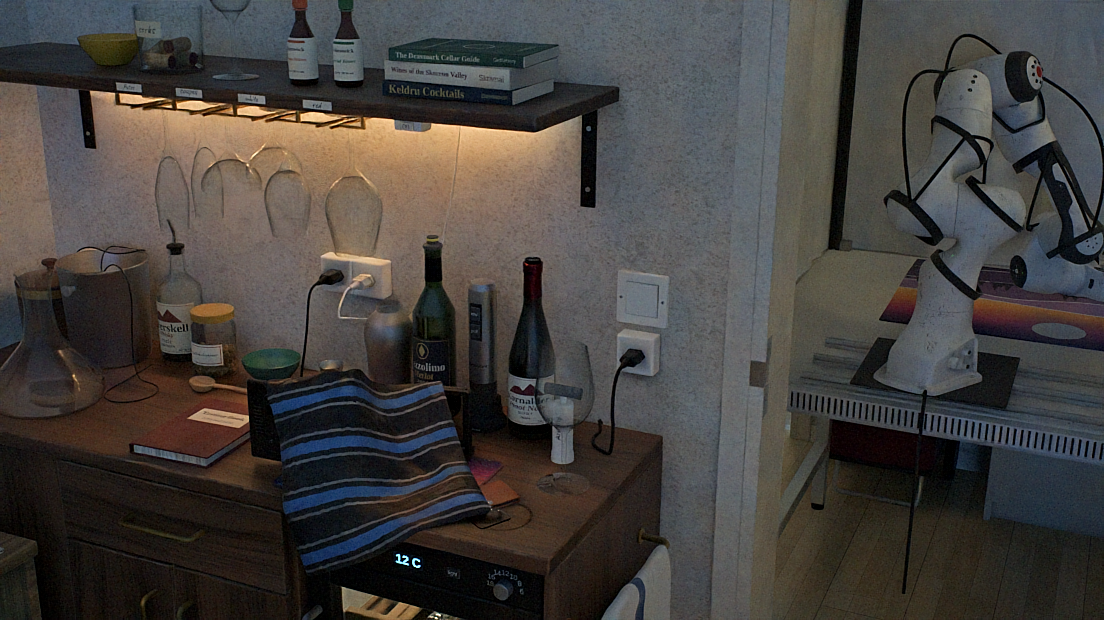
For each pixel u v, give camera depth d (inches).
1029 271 107.48
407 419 77.53
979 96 97.95
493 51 71.68
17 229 98.71
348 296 91.61
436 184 85.82
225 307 92.08
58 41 96.21
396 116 71.09
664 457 84.39
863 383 98.30
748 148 75.38
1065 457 94.29
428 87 72.37
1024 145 104.62
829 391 99.73
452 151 84.57
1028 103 103.81
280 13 87.19
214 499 76.82
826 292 124.14
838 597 129.62
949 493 152.43
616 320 82.99
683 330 81.16
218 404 85.43
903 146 94.42
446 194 85.71
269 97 74.36
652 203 79.57
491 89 70.90
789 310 82.90
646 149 78.71
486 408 83.16
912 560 137.01
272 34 87.95
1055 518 143.83
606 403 85.09
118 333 92.91
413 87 72.74
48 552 85.95
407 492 74.03
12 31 95.73
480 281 81.66
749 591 83.92
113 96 95.50
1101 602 129.50
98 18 93.98
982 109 97.69
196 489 77.11
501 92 70.69
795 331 112.97
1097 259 109.61
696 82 76.15
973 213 94.98
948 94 98.78
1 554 80.21
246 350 97.14
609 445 81.55
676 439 83.62
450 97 72.01
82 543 82.98
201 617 80.22
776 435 84.53
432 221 86.79
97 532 82.04
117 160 97.14
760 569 85.67
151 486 78.78
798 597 129.52
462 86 71.59
